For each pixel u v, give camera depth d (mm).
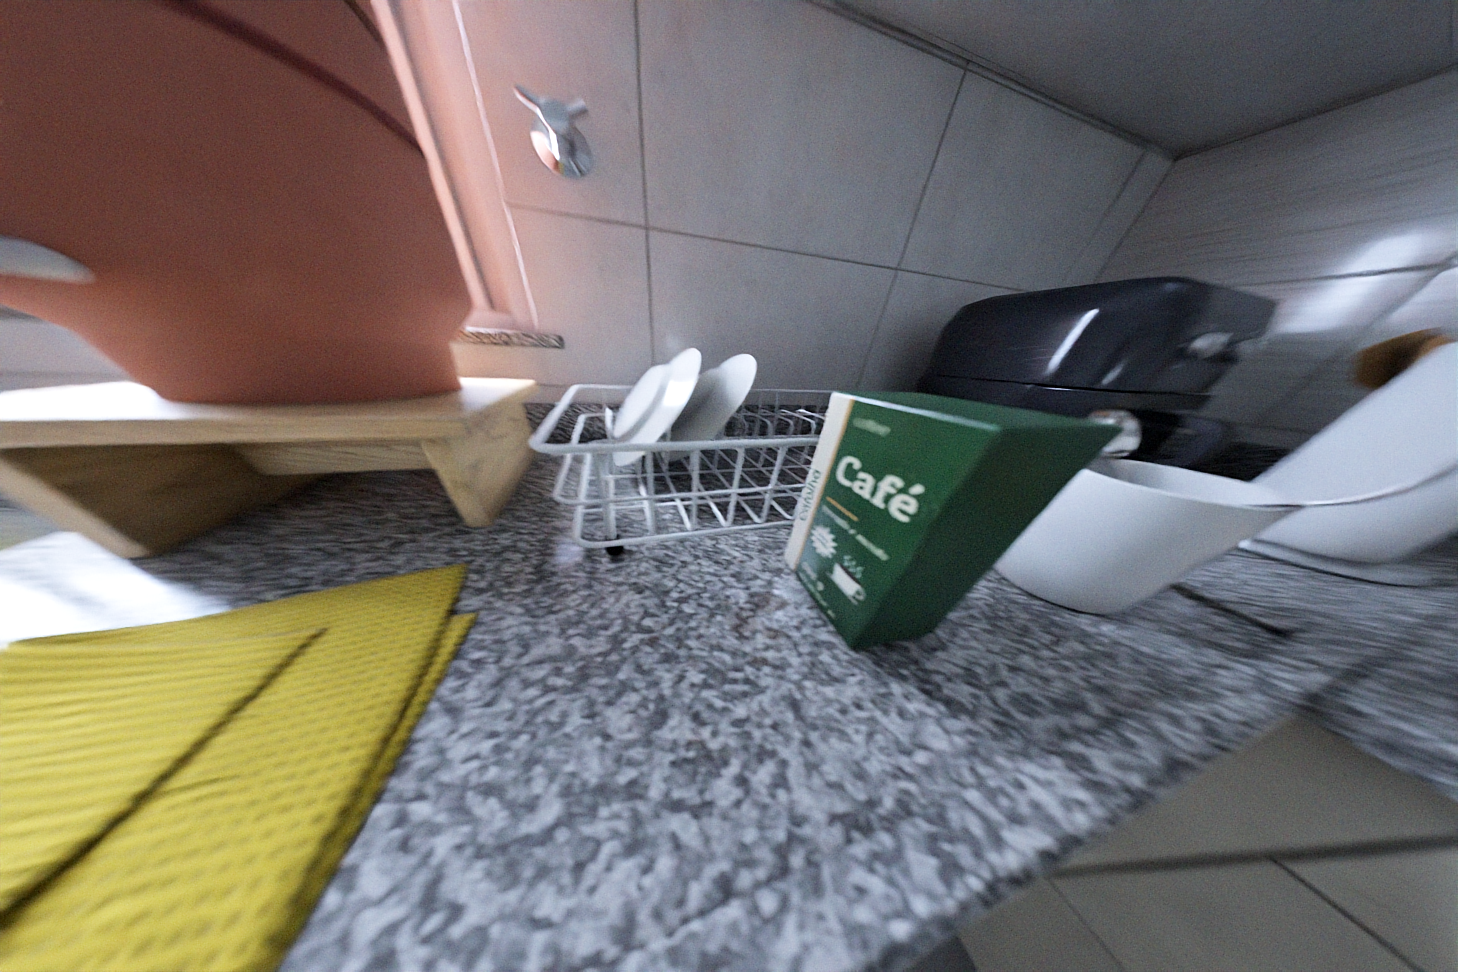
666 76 334
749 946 85
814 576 210
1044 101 439
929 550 130
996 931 412
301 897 91
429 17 285
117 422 163
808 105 376
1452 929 167
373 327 213
